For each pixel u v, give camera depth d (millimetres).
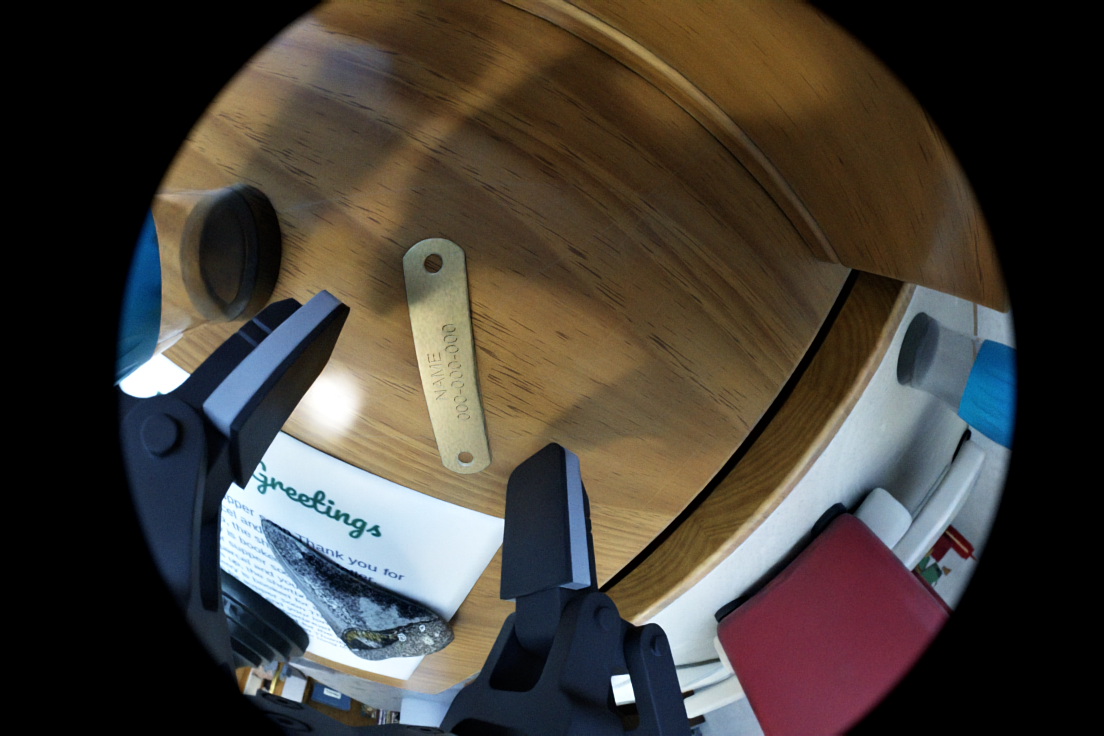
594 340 87
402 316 75
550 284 79
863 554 104
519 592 59
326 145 52
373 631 107
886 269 57
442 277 72
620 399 95
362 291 71
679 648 194
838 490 135
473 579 122
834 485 131
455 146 61
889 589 81
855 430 115
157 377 59
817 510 137
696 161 70
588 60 55
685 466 112
